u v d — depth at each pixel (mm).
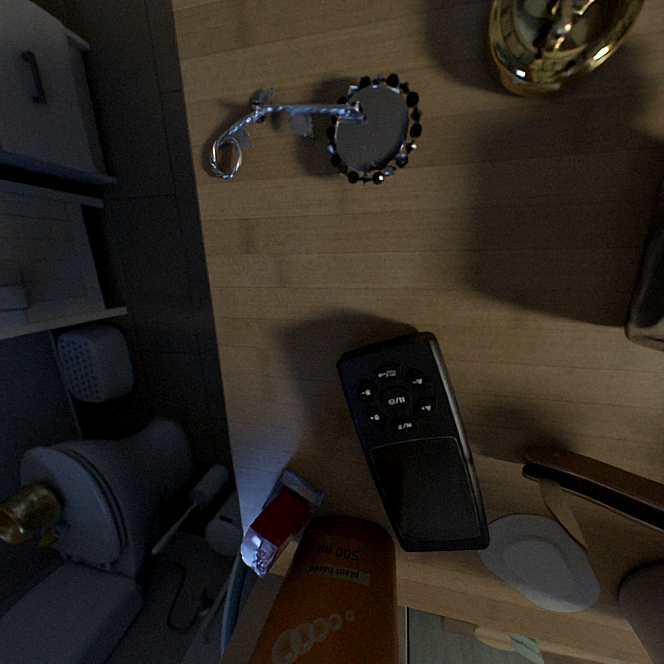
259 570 170
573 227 126
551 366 144
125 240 1105
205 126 149
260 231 158
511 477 165
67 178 975
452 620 597
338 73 130
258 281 167
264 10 130
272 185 150
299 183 147
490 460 165
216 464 1328
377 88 119
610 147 116
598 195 121
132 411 1358
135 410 1351
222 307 177
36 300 901
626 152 115
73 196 982
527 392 150
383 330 158
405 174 135
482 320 145
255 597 245
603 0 104
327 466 193
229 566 1225
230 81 141
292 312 167
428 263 143
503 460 163
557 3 107
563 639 188
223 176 150
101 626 902
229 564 1233
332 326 164
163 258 1089
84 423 1348
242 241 162
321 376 175
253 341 179
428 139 129
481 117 122
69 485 885
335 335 165
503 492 169
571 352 140
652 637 143
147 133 970
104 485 901
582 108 114
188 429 1307
